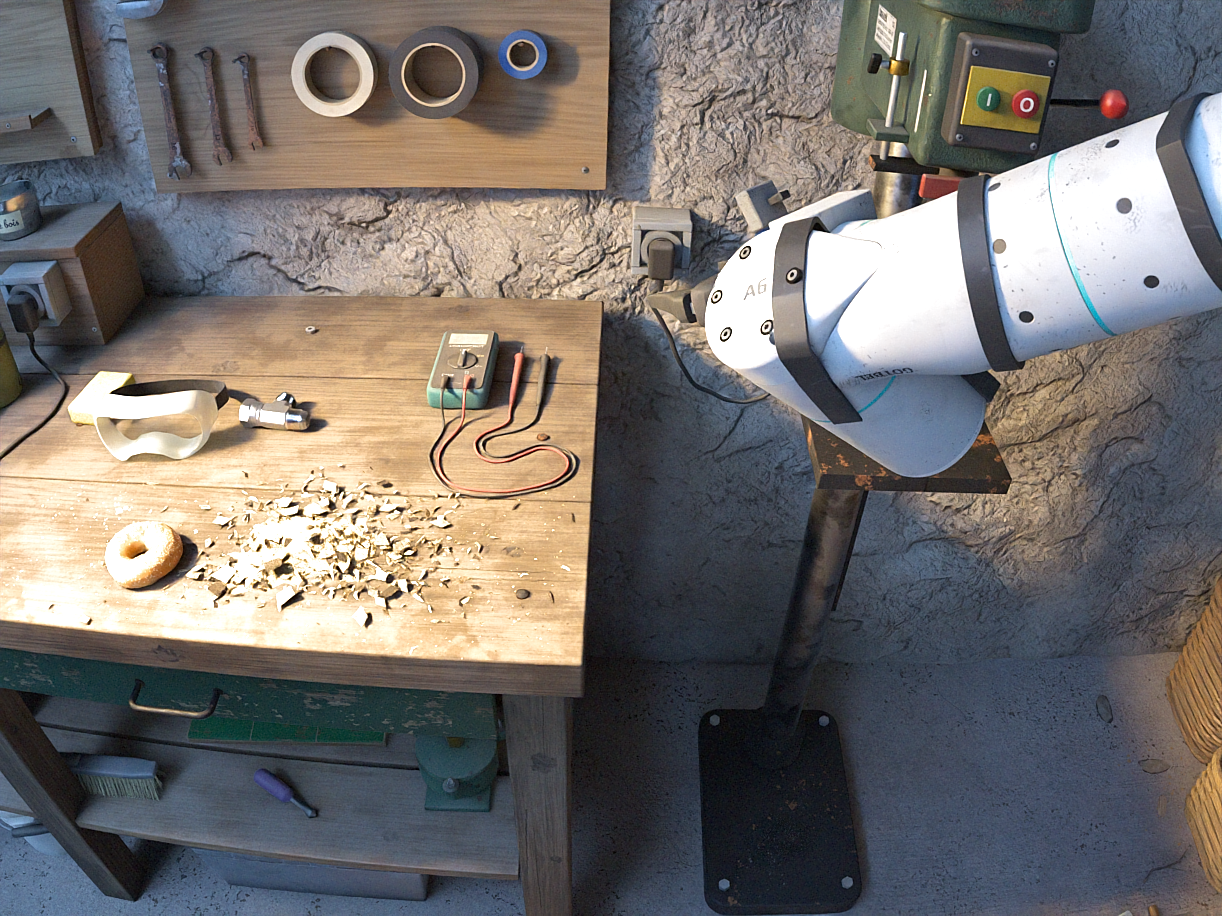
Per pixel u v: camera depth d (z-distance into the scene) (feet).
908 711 6.066
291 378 3.944
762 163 4.146
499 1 3.570
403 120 3.909
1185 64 3.619
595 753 5.803
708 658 6.358
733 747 5.680
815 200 4.238
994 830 5.314
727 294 1.882
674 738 5.902
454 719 3.197
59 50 3.624
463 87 3.625
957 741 5.861
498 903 4.969
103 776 4.280
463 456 3.551
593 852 5.248
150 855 5.021
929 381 1.928
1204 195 1.187
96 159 4.168
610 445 5.213
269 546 3.120
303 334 4.226
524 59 3.730
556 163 4.032
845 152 4.087
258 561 3.066
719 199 4.241
